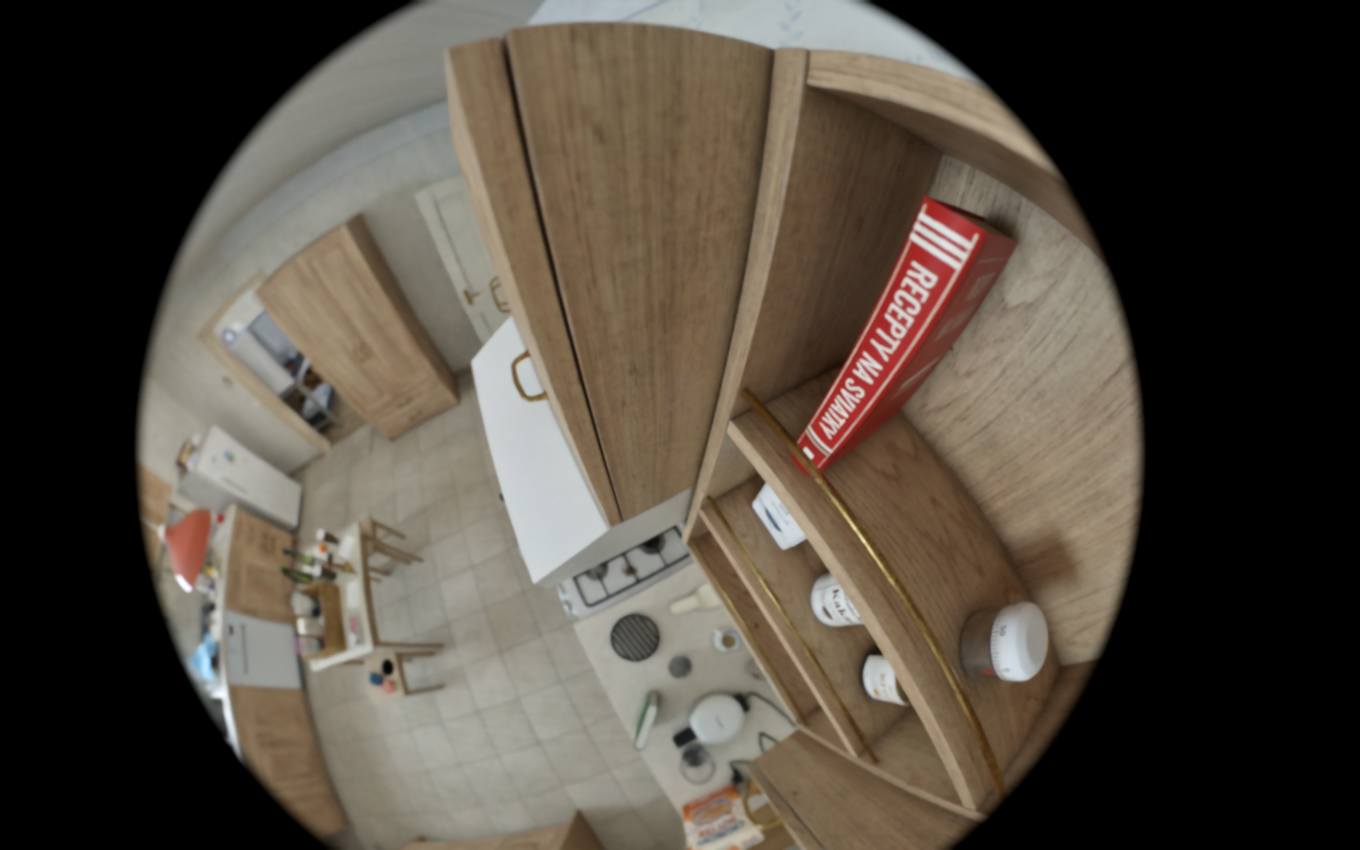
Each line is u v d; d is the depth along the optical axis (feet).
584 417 0.691
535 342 0.481
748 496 1.523
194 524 1.397
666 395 0.767
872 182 0.382
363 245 4.661
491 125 0.206
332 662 3.254
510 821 3.497
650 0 0.552
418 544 6.973
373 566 6.600
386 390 7.407
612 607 3.571
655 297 0.516
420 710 4.750
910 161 0.351
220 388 4.392
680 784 2.362
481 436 8.710
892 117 0.225
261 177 1.509
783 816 0.740
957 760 0.307
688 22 0.576
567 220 0.341
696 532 1.967
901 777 0.528
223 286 3.008
